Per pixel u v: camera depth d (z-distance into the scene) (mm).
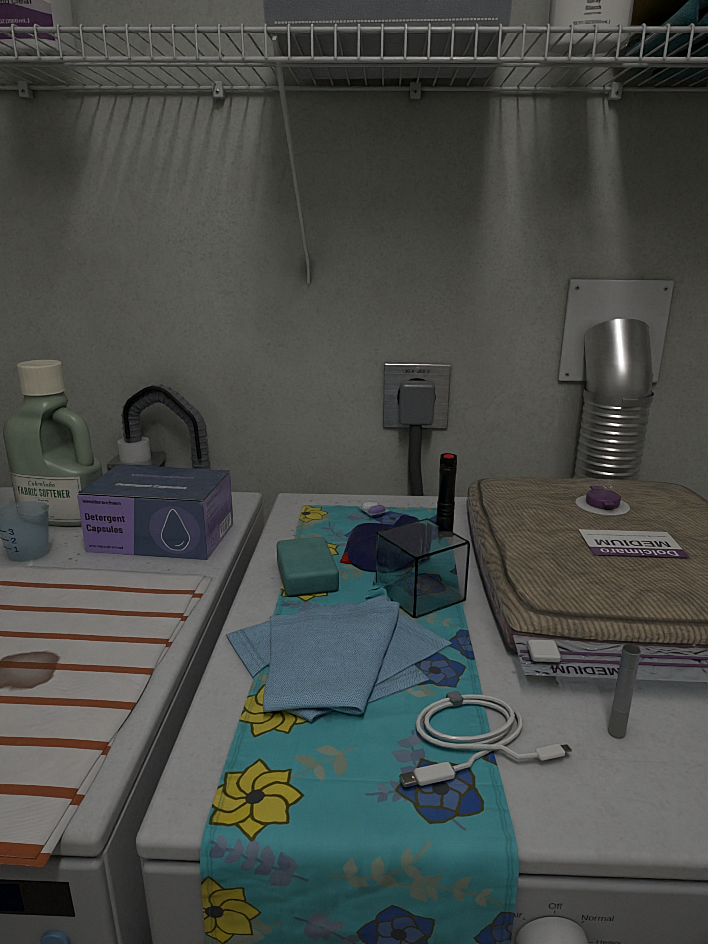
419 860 454
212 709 589
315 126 1014
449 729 565
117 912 501
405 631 701
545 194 1036
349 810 484
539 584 700
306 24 742
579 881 462
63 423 923
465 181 1033
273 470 1213
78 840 465
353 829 468
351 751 540
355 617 700
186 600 757
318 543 836
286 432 1187
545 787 509
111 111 1017
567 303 1086
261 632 697
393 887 459
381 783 508
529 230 1055
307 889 463
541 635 651
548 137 1008
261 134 1021
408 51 810
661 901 461
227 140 1025
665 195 1030
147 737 562
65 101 1015
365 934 474
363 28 704
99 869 473
